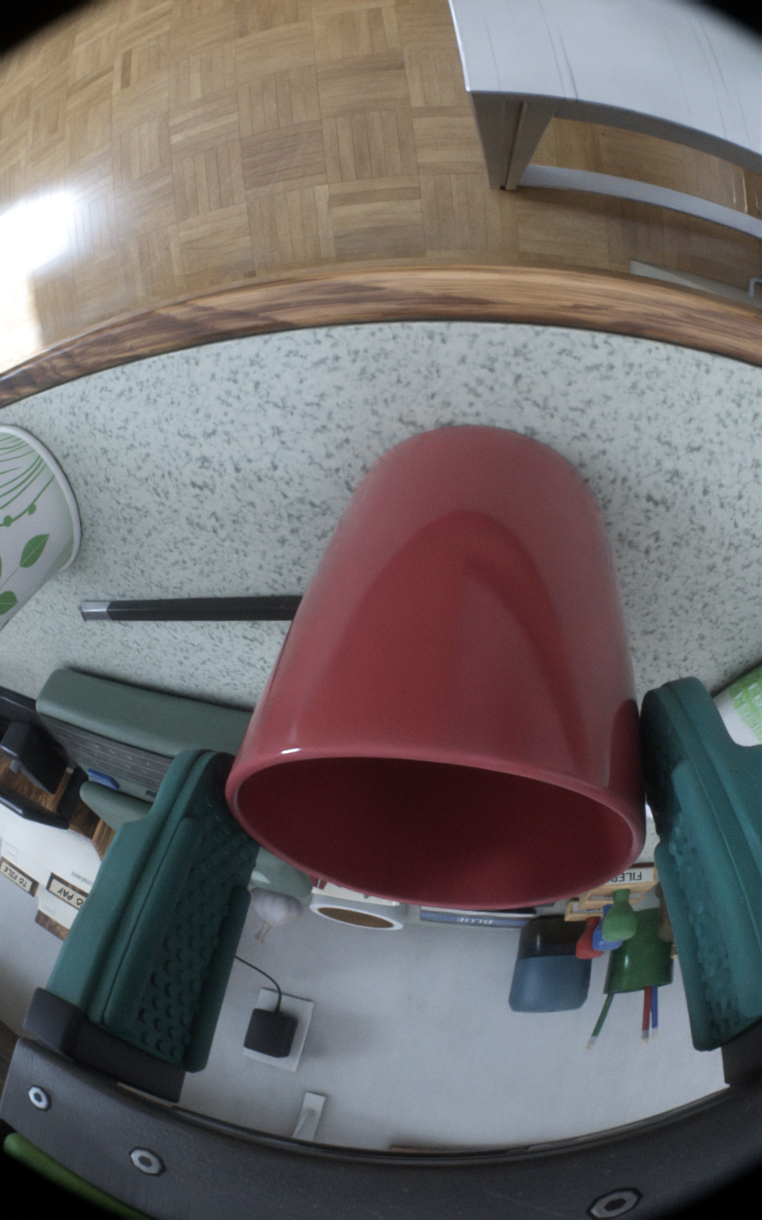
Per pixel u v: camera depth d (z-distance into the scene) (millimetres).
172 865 72
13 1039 275
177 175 604
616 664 87
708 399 111
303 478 155
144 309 135
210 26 301
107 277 764
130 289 786
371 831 128
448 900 116
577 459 134
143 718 232
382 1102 340
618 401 120
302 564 178
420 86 456
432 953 505
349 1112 326
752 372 101
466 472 113
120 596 211
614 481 136
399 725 67
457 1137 286
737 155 106
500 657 75
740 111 71
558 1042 383
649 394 116
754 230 409
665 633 168
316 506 161
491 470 114
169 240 710
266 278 126
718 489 128
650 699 89
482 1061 379
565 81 97
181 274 765
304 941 524
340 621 88
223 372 134
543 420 129
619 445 128
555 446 133
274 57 403
